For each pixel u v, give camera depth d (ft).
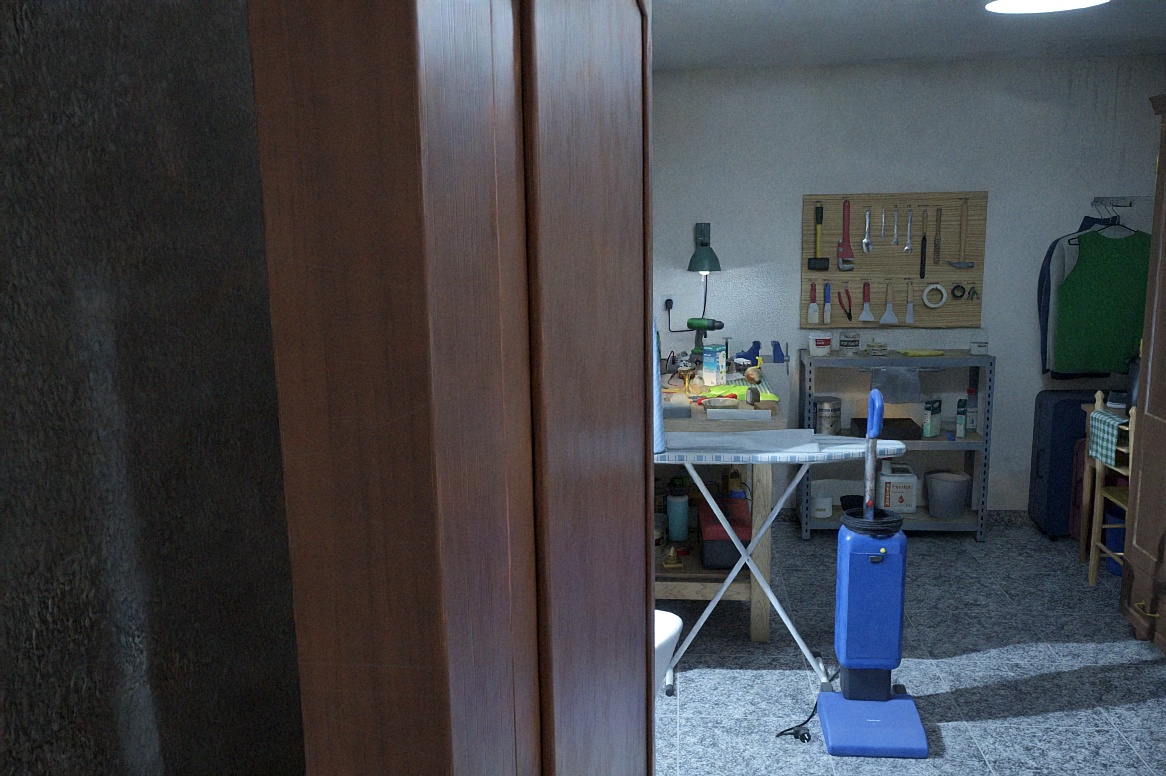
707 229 16.583
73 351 1.726
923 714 10.911
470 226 0.805
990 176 16.097
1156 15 12.009
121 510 1.875
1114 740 10.322
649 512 2.869
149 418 1.974
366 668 0.754
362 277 0.696
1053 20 12.221
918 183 16.222
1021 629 12.985
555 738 1.151
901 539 10.180
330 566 0.742
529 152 1.022
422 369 0.703
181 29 2.101
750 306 16.852
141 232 1.945
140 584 1.941
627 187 2.225
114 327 1.852
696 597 12.801
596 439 1.672
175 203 2.076
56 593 1.679
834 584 14.610
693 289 16.889
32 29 1.617
